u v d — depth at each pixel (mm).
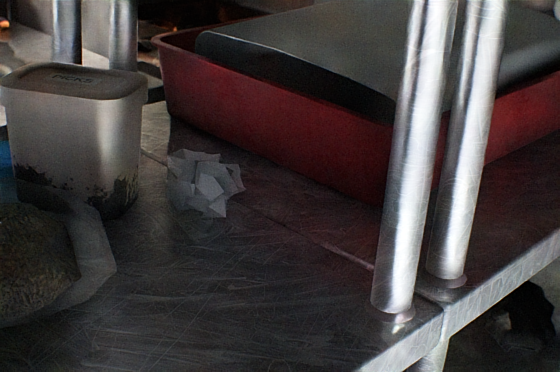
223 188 726
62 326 568
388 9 1005
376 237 720
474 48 570
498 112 842
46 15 2450
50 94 658
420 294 645
